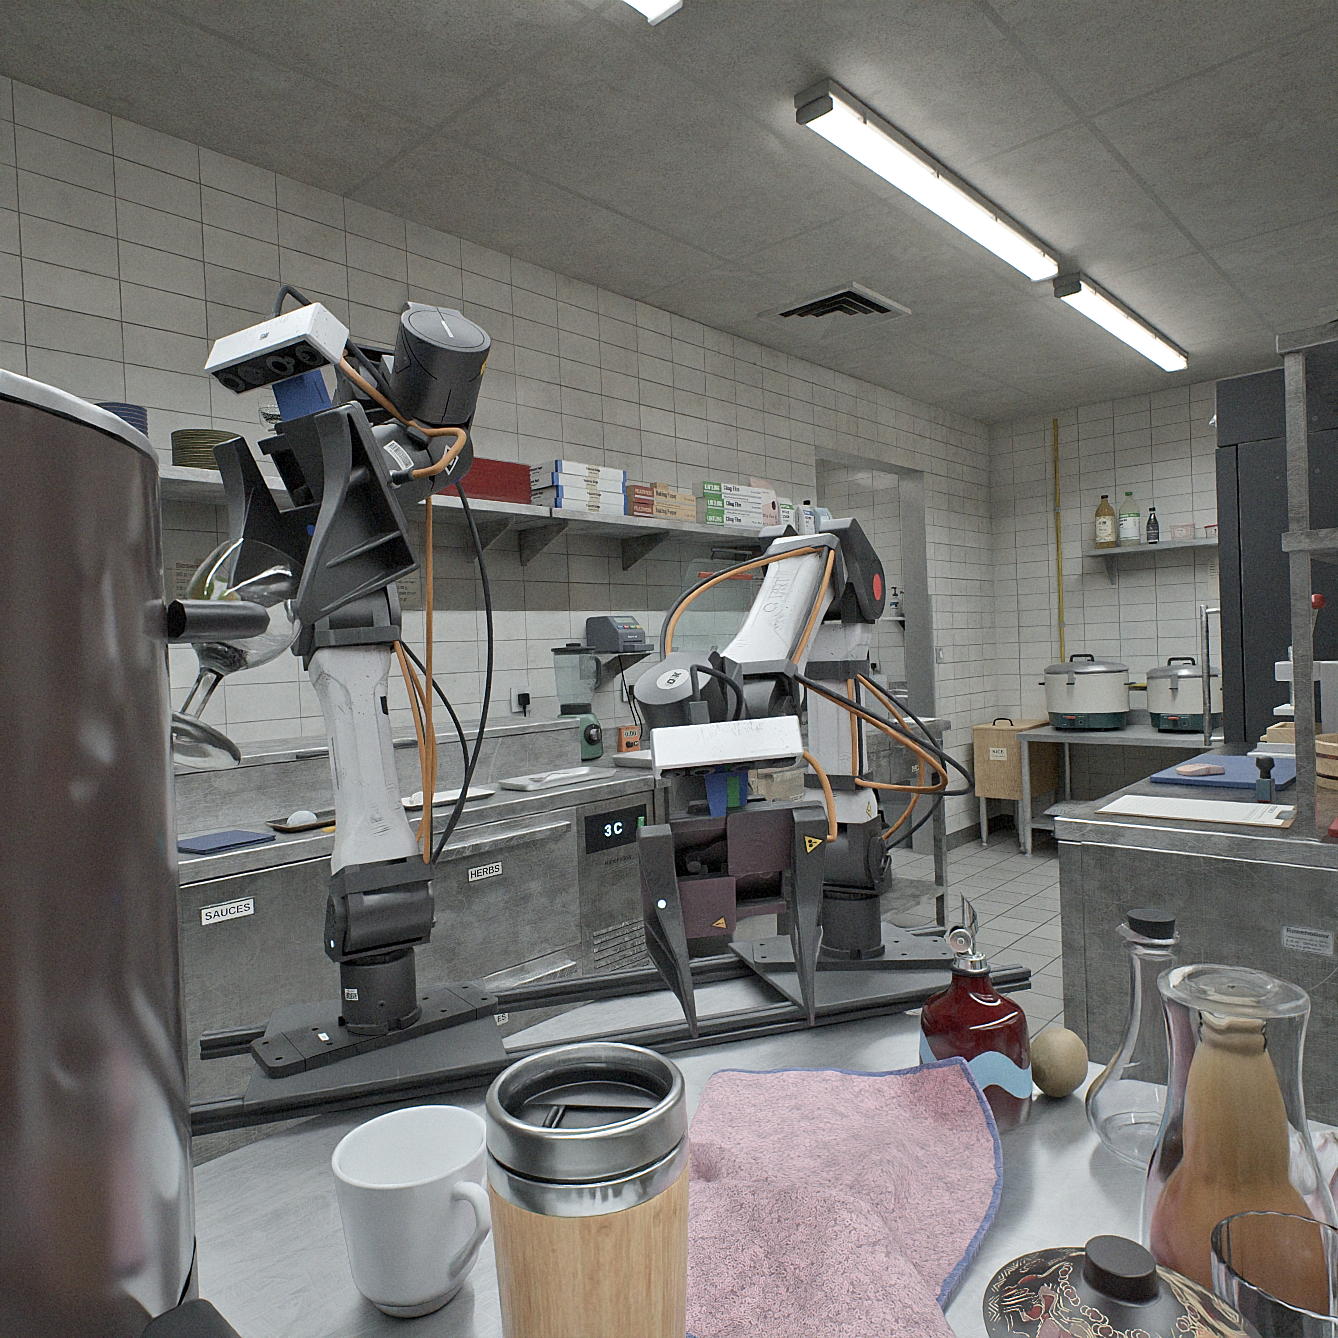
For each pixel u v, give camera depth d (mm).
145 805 281
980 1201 570
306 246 2602
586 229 2957
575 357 3336
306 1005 880
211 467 2177
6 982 224
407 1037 790
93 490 259
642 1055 411
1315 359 1541
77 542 251
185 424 2358
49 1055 235
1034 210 2949
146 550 292
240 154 2446
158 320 2316
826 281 3461
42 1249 231
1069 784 5609
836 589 842
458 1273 491
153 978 282
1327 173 2786
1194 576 5156
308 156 2468
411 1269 480
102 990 254
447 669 2917
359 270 2720
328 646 815
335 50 2045
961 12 2001
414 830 2024
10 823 226
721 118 2365
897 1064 767
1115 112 2411
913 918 4138
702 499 3510
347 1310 503
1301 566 1499
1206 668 2891
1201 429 5105
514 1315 357
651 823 2579
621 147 2483
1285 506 2714
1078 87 2294
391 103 2247
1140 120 2454
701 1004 912
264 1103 693
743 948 994
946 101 2330
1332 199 2959
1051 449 5657
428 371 583
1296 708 1511
